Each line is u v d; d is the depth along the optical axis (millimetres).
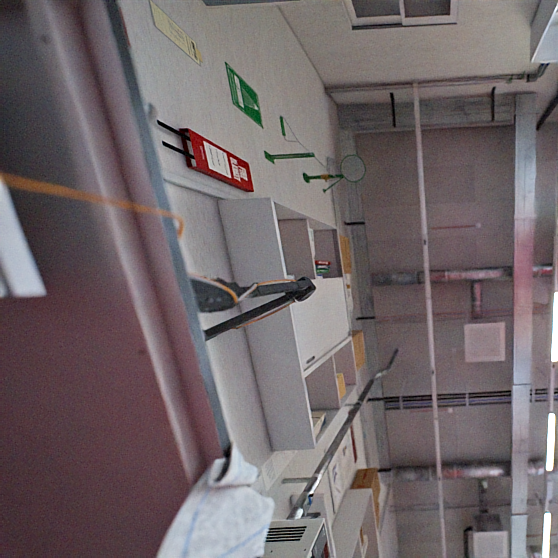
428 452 3976
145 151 322
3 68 300
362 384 2873
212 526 365
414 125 2537
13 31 292
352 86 2255
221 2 996
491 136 3064
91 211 305
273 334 1170
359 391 2754
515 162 2577
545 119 2831
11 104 307
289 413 1255
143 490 424
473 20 1740
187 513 346
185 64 946
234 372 1094
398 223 3264
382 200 3206
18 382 383
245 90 1253
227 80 1144
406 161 3115
